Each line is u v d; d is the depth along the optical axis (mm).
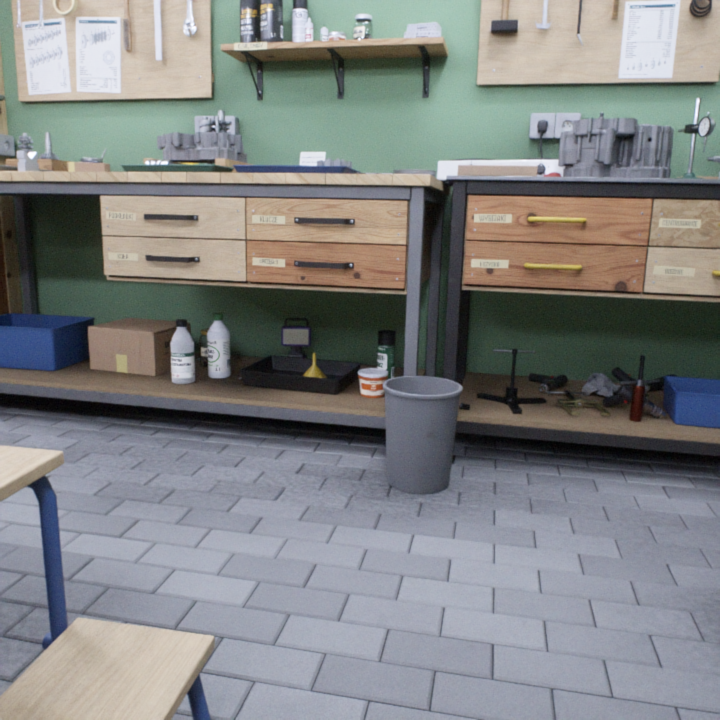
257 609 1331
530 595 1395
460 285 2022
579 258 1930
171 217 2111
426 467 1870
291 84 2650
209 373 2513
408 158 2610
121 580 1414
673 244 1866
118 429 2390
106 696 737
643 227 1874
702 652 1219
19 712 709
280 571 1467
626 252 1898
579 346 2615
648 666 1177
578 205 1900
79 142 2905
